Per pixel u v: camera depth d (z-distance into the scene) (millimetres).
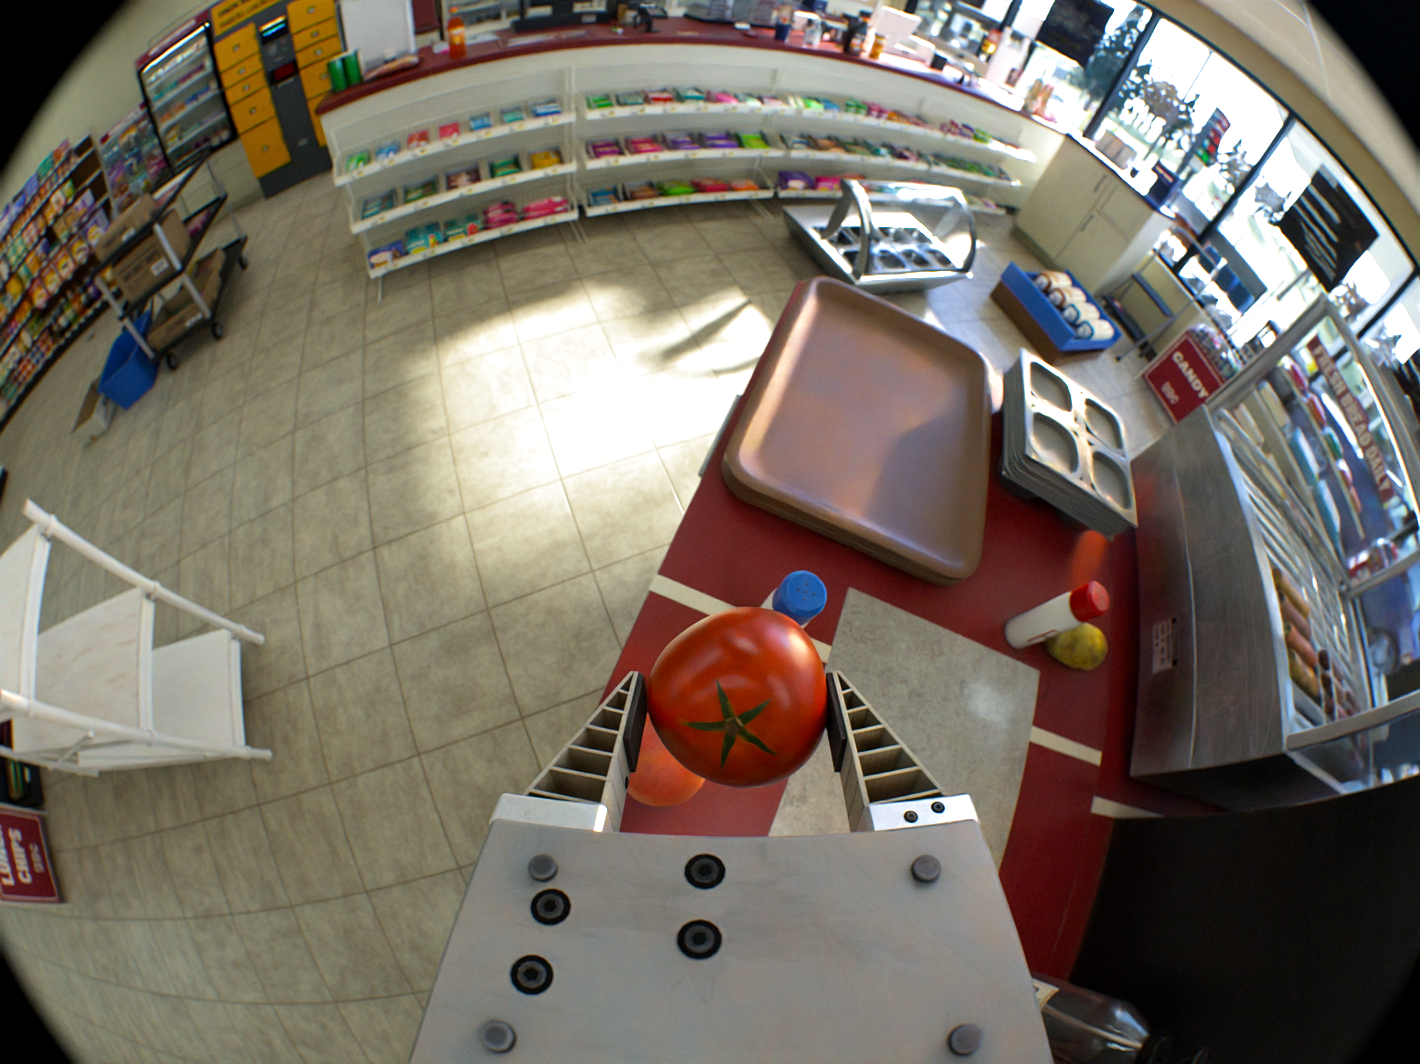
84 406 1078
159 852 738
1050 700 504
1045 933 394
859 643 495
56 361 1220
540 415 1543
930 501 546
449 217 1667
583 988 64
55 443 1061
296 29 970
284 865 896
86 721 358
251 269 1694
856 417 575
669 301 1827
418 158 1335
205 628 1079
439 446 1450
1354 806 125
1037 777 466
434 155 1362
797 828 419
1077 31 1463
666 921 77
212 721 890
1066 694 510
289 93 1389
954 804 111
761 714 147
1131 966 295
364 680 1154
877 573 529
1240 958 169
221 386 1405
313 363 1506
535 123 1290
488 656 1244
